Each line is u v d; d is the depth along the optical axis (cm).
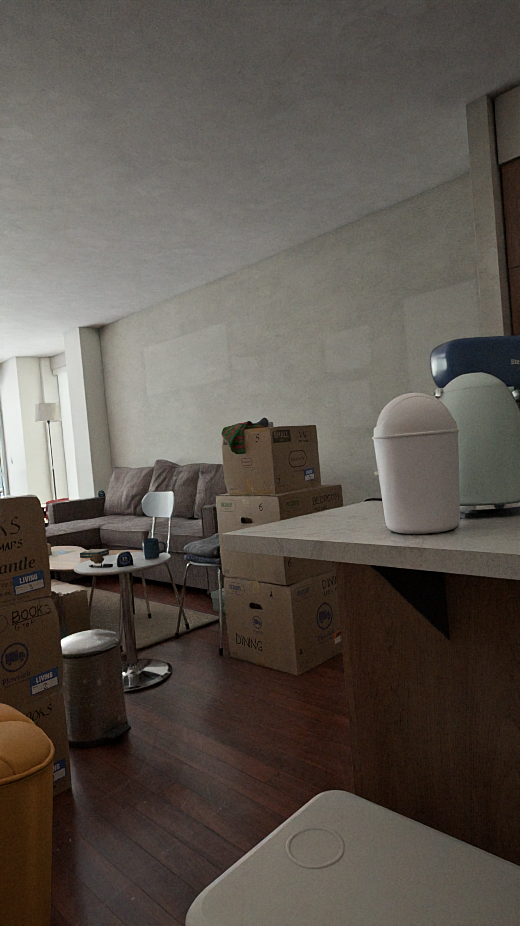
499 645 96.6
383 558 78.5
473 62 238.5
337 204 367.4
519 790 96.1
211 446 525.4
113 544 497.0
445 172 336.2
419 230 364.1
